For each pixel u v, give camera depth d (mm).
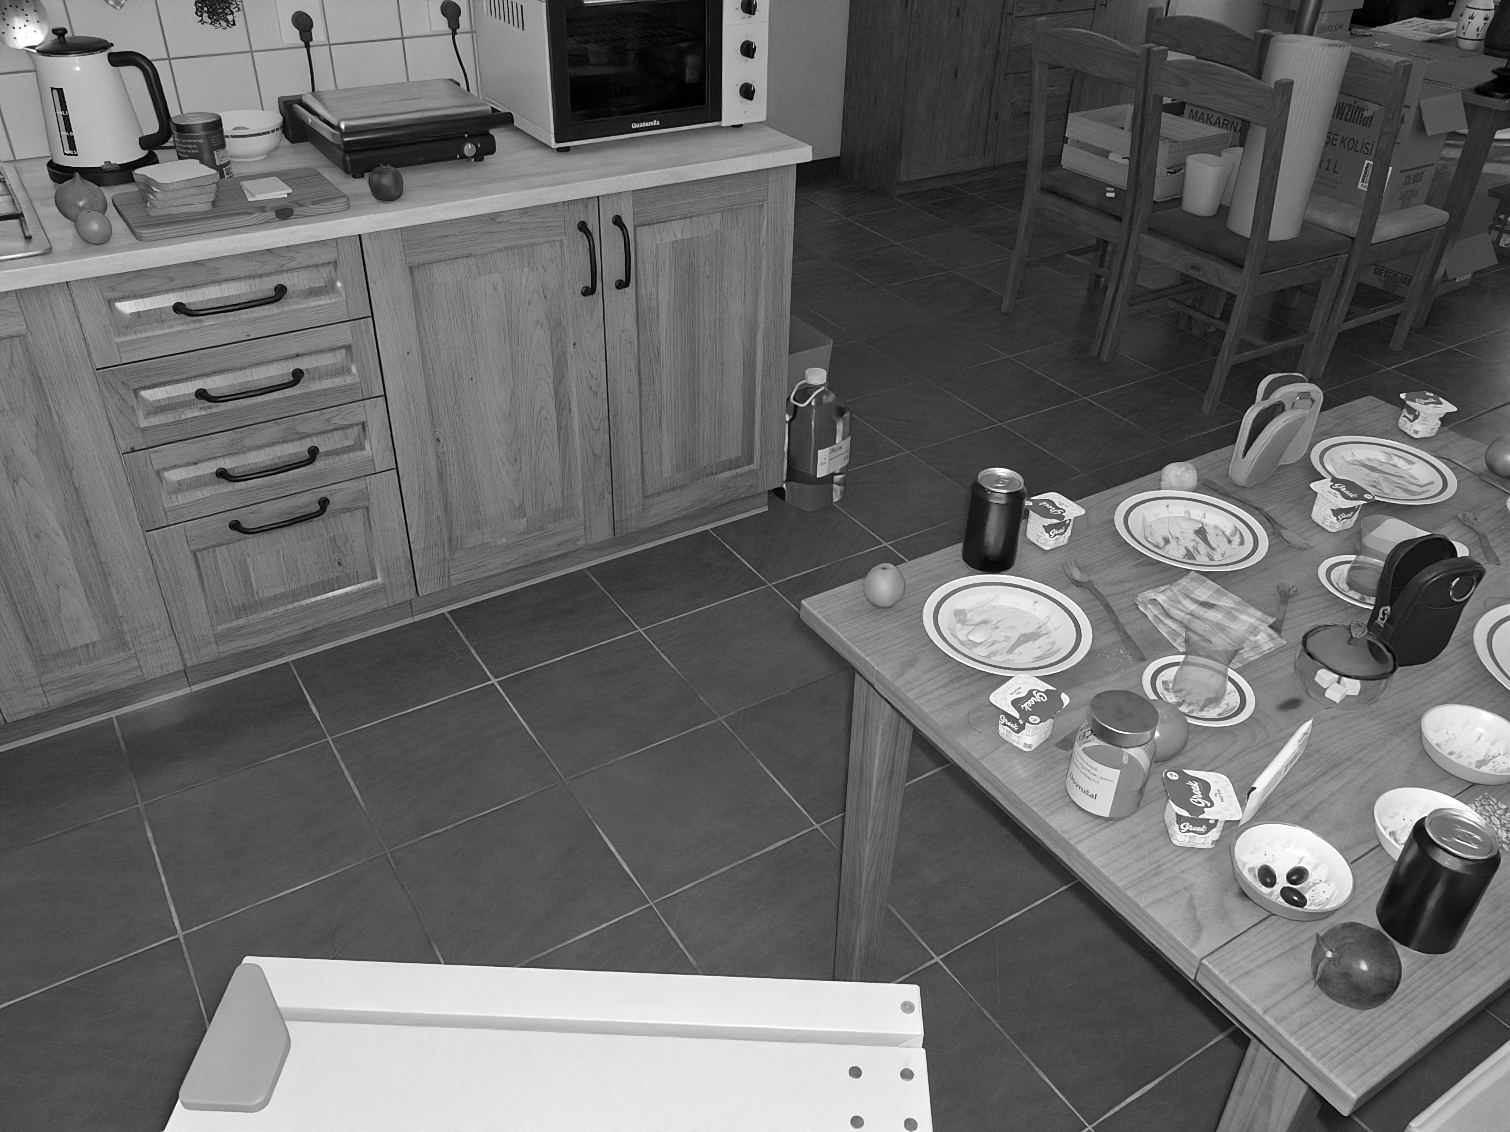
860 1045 836
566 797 2183
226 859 2044
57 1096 1685
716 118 2476
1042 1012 1839
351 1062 799
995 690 1310
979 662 1320
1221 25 3602
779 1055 811
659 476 2692
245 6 2318
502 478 2470
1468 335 4046
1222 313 4147
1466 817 1005
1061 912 1998
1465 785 1208
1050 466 3234
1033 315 4088
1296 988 1004
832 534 2929
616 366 2487
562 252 2300
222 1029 805
